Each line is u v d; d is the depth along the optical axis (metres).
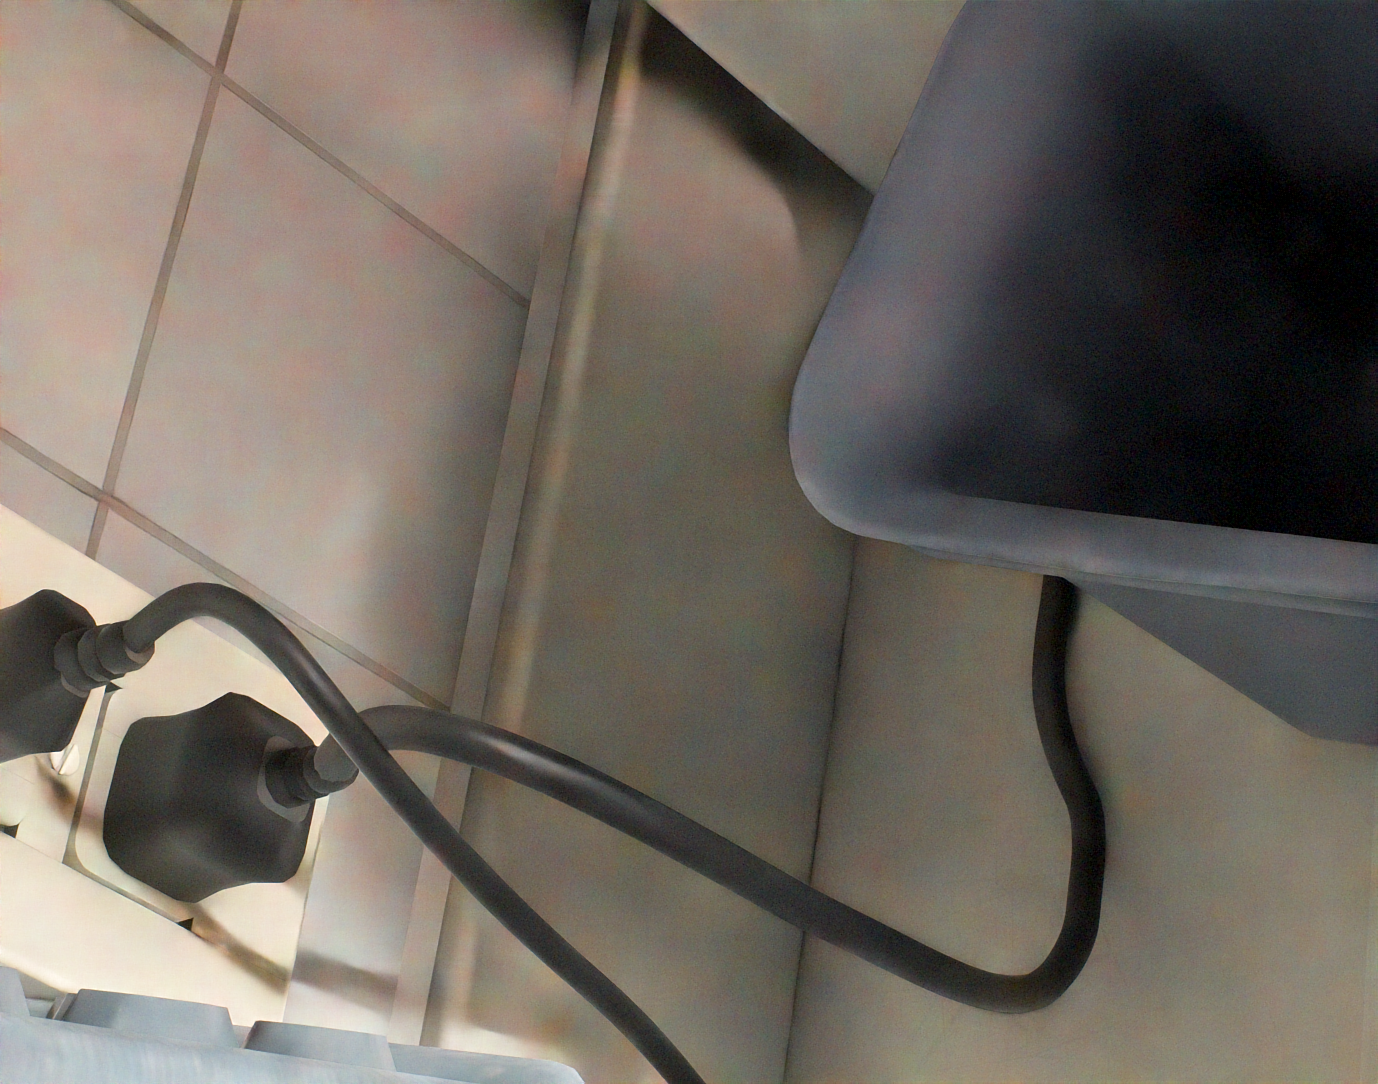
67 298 0.622
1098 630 0.717
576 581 0.700
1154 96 0.626
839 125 0.756
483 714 0.680
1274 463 0.654
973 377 0.608
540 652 0.686
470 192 0.719
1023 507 0.561
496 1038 0.650
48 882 0.542
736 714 0.731
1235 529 0.530
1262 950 0.648
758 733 0.736
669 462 0.733
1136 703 0.700
